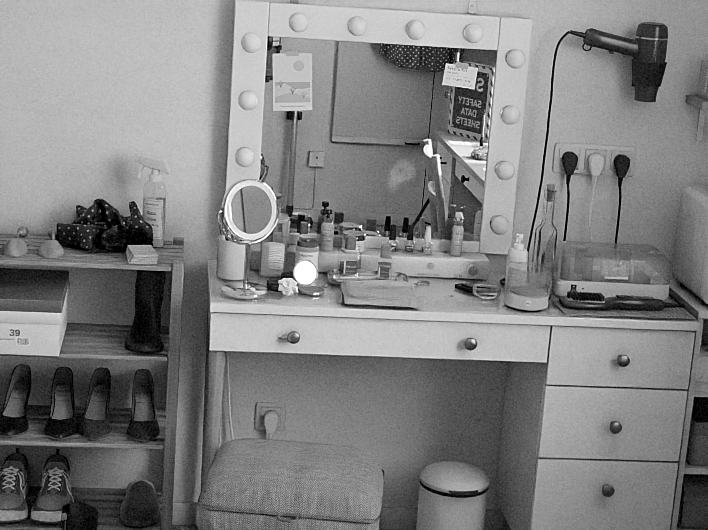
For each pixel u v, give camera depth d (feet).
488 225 13.231
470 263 13.029
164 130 12.912
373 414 13.733
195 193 13.071
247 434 13.649
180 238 13.019
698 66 13.280
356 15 12.671
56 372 13.121
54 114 12.780
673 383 12.412
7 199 12.909
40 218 12.978
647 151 13.416
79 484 13.591
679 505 12.992
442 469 13.105
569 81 13.188
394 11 12.697
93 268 13.133
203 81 12.848
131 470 13.612
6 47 12.605
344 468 11.321
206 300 13.310
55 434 12.465
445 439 13.866
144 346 12.362
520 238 12.526
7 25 12.563
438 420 13.814
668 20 13.153
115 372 13.378
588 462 12.499
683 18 13.163
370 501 11.015
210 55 12.802
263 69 12.694
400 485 13.927
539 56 13.107
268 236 12.867
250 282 12.225
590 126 13.305
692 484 13.371
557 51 13.113
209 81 12.853
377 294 12.116
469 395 13.788
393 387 13.691
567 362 12.268
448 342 12.117
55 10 12.576
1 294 12.145
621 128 13.340
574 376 12.303
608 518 12.641
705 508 13.377
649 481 12.600
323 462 11.385
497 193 13.170
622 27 13.124
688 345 12.345
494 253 13.300
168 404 12.461
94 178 12.946
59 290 12.384
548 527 12.602
